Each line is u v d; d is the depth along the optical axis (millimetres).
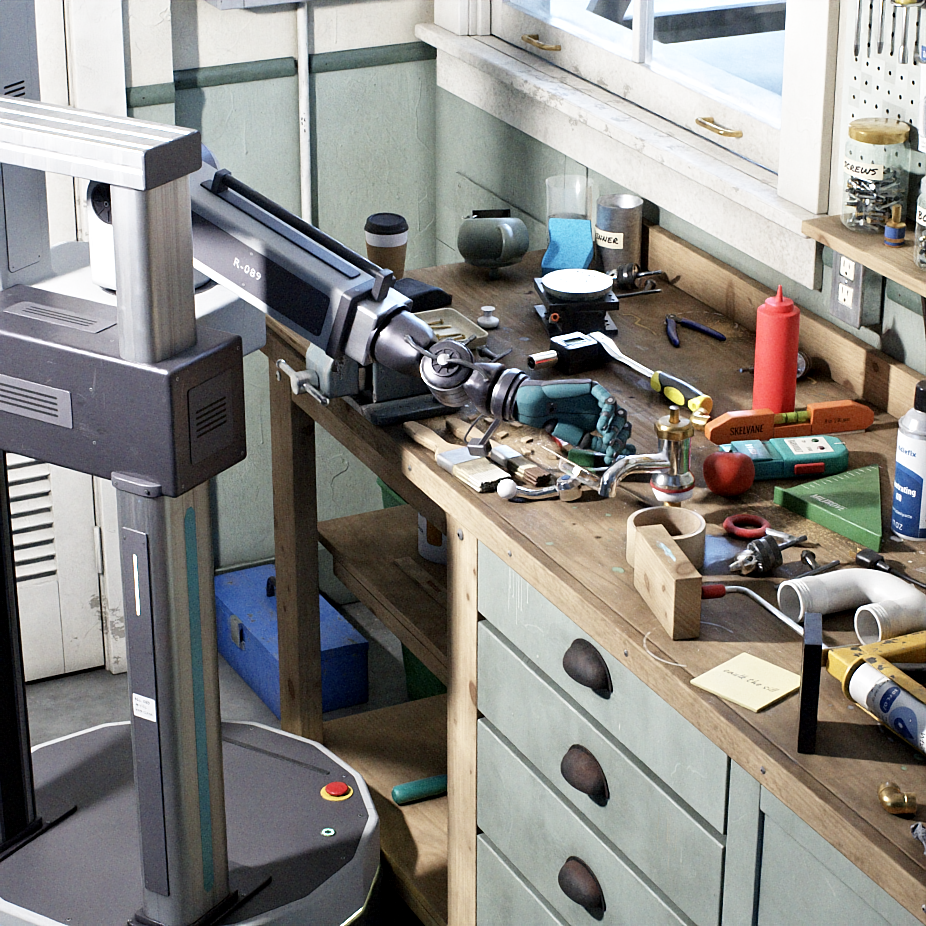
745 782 2638
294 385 3265
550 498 3050
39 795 3622
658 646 2698
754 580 2845
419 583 3673
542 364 3405
